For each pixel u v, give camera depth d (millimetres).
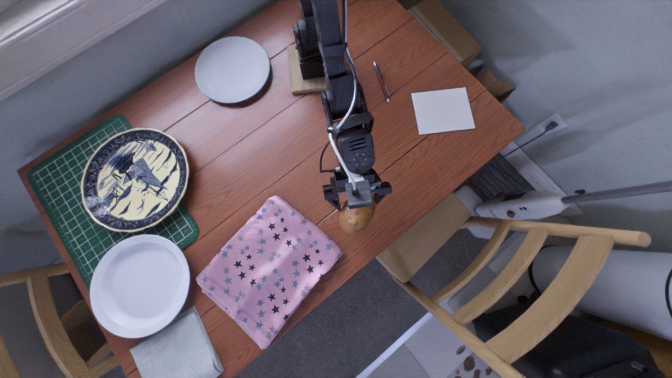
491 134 693
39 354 1028
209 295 607
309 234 623
